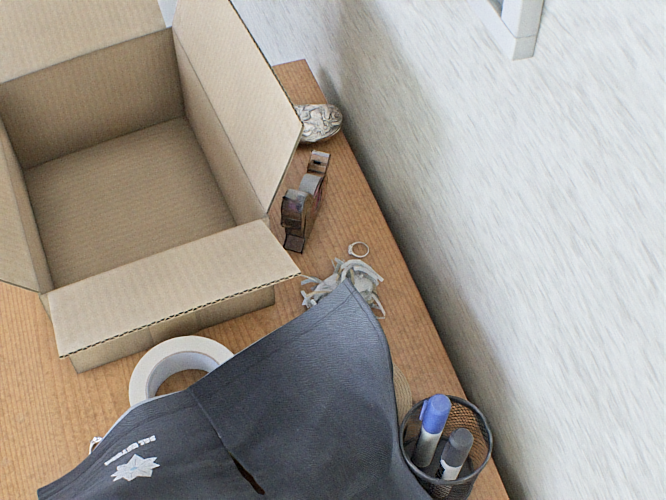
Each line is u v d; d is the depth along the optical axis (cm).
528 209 63.0
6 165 81.2
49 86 90.9
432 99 75.1
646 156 44.8
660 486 53.7
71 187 98.8
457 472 72.9
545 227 61.0
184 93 98.0
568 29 48.3
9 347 89.8
